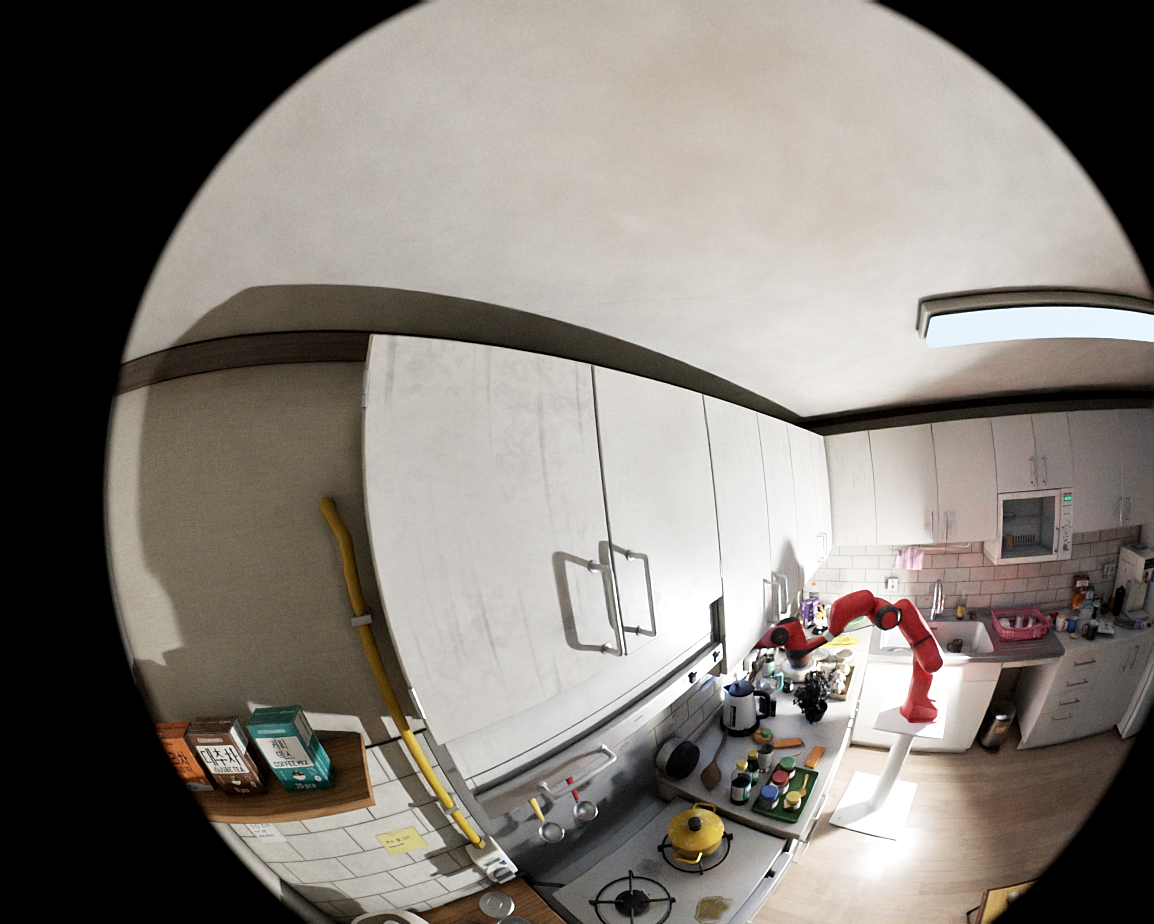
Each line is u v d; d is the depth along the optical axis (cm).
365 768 26.2
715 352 82.5
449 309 43.5
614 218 31.4
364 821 25.2
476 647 29.9
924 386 112.9
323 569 36.5
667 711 100.7
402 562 25.2
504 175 20.6
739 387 118.9
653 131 17.9
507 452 34.9
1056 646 62.7
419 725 44.4
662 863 55.0
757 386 118.6
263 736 13.0
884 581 184.3
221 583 18.8
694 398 65.3
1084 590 65.0
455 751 27.0
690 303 55.9
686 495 60.7
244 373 22.5
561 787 65.0
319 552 36.2
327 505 35.1
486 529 32.5
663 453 56.3
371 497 23.3
